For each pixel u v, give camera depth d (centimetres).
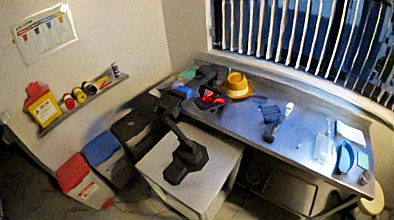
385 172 72.0
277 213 118.9
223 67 136.2
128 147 139.5
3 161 162.1
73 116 111.5
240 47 123.2
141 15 126.5
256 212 123.5
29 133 79.4
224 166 81.8
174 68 186.7
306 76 99.2
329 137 74.0
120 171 137.7
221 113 97.4
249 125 88.0
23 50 58.7
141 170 82.6
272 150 73.6
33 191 131.3
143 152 157.0
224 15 113.3
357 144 65.0
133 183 150.2
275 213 119.3
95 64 112.7
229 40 131.1
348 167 56.8
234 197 137.9
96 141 129.0
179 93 57.6
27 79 68.7
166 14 141.7
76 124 116.1
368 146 62.6
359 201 68.4
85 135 127.2
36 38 63.6
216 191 71.5
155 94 119.2
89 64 108.2
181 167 77.4
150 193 146.0
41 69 75.9
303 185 115.5
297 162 66.3
